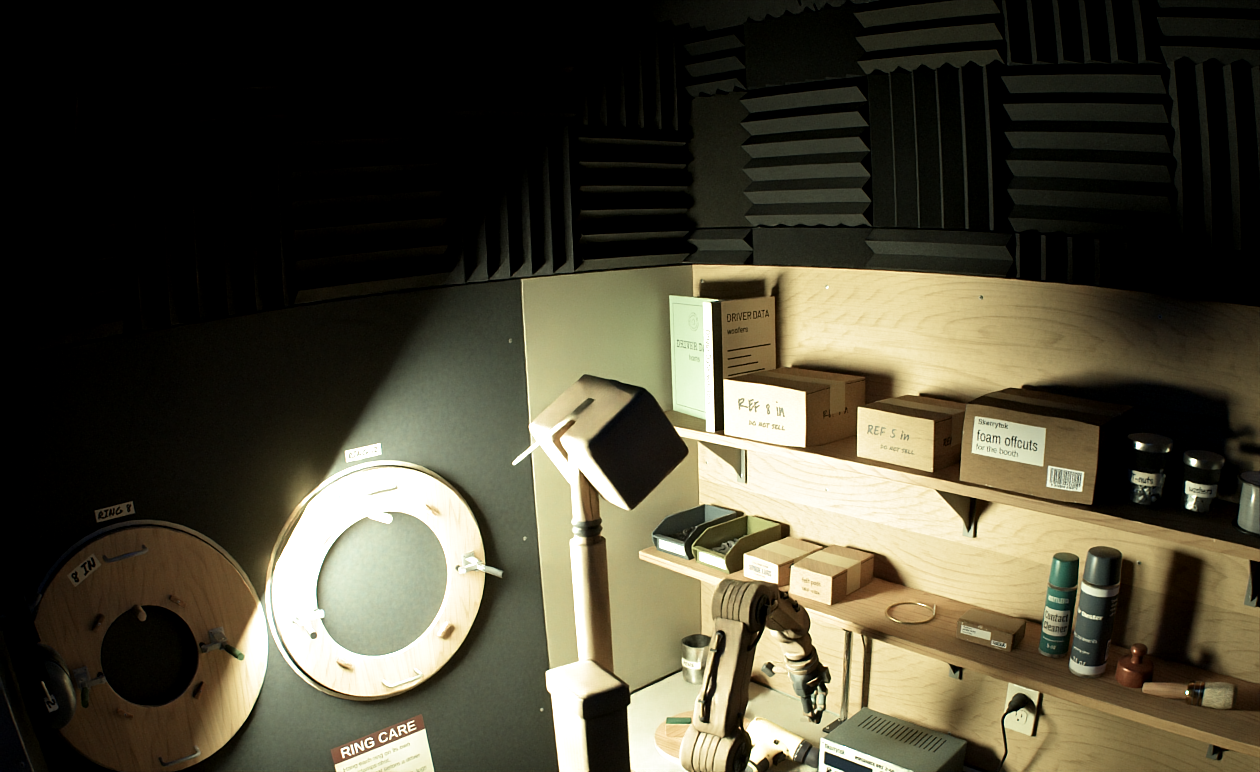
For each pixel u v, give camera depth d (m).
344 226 1.391
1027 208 1.372
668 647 2.165
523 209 1.637
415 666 1.661
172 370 1.262
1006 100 1.329
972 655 1.437
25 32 0.927
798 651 1.531
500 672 1.827
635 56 1.742
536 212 1.675
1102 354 1.344
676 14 1.636
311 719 1.536
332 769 1.580
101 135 1.067
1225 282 1.145
